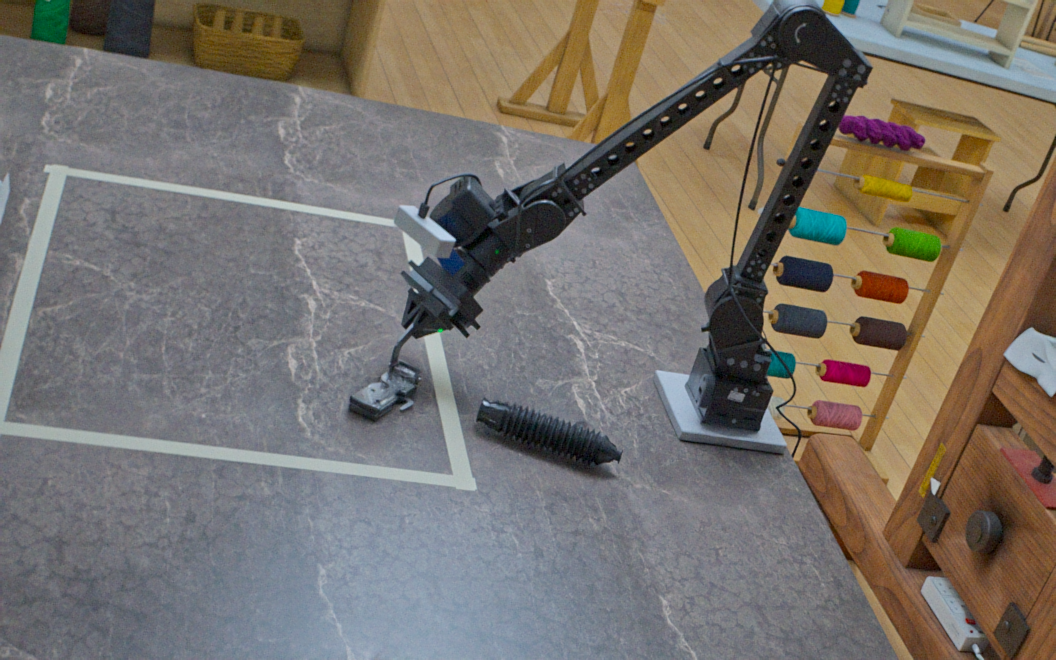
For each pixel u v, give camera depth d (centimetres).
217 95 242.9
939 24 527.8
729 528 183.4
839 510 342.8
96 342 170.5
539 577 162.1
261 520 153.8
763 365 198.6
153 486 152.3
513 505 171.8
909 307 508.2
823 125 184.5
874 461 398.2
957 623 300.8
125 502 148.6
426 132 258.5
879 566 325.7
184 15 498.4
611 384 203.8
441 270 182.8
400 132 254.7
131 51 459.7
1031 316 287.3
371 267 209.0
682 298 235.2
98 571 138.8
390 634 146.1
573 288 225.0
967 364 303.5
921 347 482.3
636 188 268.8
